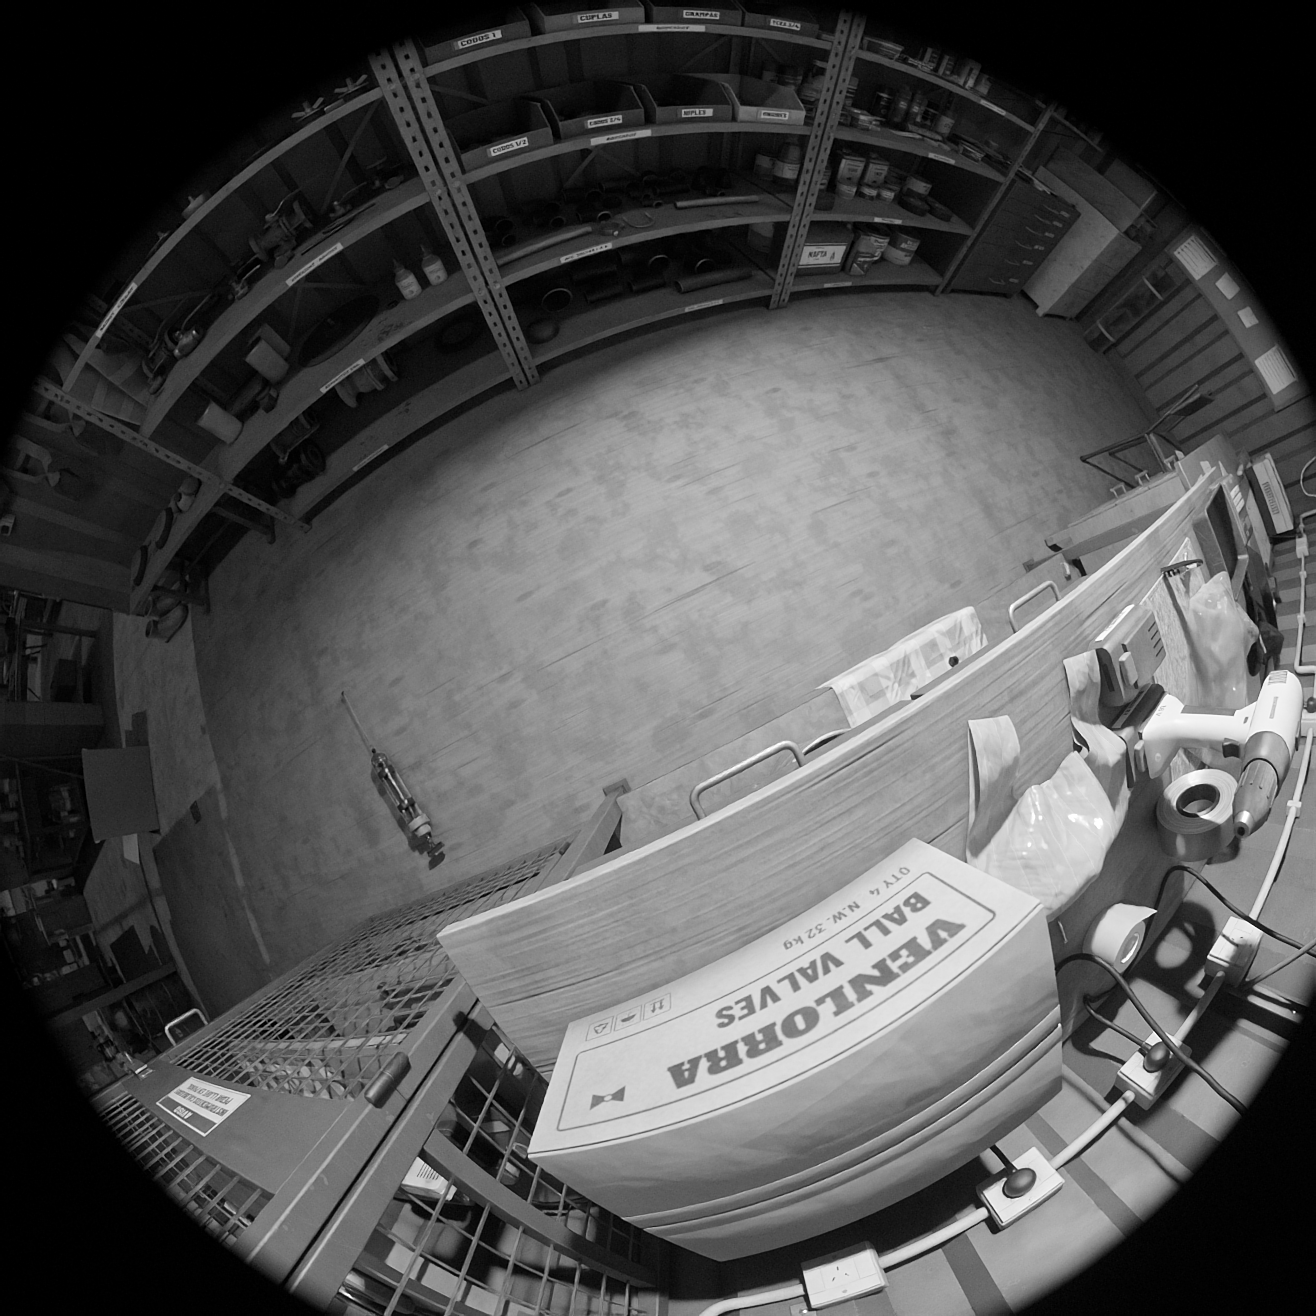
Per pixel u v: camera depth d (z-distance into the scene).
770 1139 0.161
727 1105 0.168
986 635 1.043
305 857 1.213
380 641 1.240
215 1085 0.166
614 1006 0.325
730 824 0.332
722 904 0.330
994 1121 0.159
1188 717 0.235
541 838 1.221
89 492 0.426
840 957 0.248
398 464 1.263
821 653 1.240
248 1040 0.331
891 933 0.239
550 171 0.654
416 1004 0.750
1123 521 0.844
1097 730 0.324
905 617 1.245
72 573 0.530
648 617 1.243
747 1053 0.203
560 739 1.231
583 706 1.234
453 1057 0.309
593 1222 0.339
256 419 0.763
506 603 1.244
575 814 1.224
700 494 1.256
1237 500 0.296
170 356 0.357
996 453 1.271
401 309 0.772
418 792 1.224
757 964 0.293
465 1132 0.385
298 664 1.237
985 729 0.325
